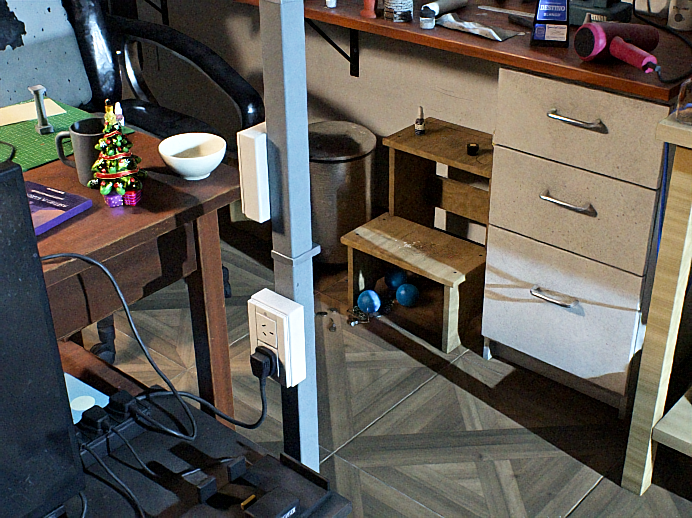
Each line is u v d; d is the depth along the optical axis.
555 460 2.081
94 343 2.488
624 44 1.822
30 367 1.084
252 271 2.801
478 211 2.606
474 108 2.604
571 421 2.194
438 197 2.682
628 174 1.929
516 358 2.381
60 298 1.427
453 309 2.380
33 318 1.067
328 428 2.181
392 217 2.606
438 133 2.542
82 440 1.317
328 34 2.854
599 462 2.074
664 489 2.002
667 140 1.618
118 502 1.276
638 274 2.002
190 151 1.629
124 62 2.736
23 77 2.494
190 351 2.452
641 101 1.852
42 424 1.121
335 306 2.630
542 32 1.972
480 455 2.097
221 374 1.742
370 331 2.522
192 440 1.370
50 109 1.860
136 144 1.718
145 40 2.623
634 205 1.947
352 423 2.195
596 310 2.106
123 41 2.701
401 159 2.555
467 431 2.167
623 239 1.994
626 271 2.024
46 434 1.130
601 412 2.221
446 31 2.096
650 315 1.802
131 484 1.306
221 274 1.658
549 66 1.906
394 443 2.134
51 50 2.547
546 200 2.041
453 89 2.626
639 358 2.140
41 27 2.528
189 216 1.501
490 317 2.320
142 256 1.523
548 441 2.135
